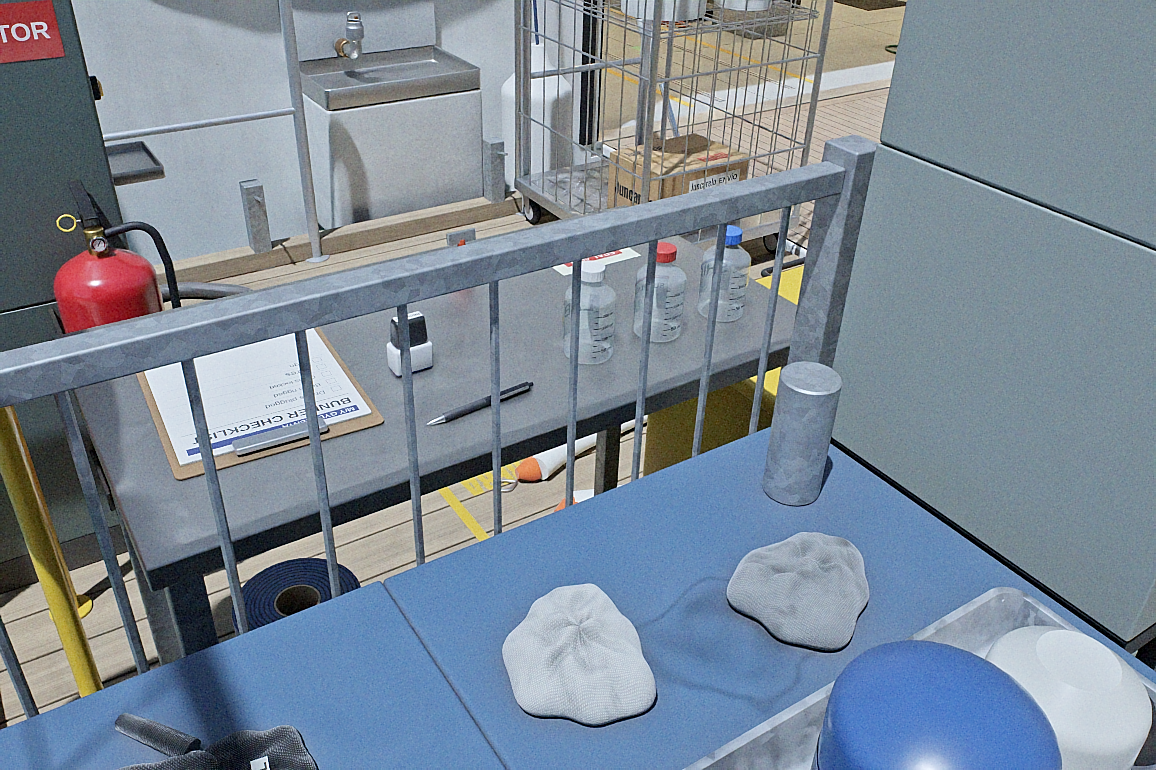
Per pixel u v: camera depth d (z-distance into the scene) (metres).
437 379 1.194
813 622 0.839
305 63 3.614
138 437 1.077
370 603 0.878
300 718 0.772
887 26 6.742
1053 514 0.946
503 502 2.337
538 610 0.832
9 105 1.635
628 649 0.793
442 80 3.521
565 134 3.938
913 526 0.989
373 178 3.551
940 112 0.930
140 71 3.334
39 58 1.627
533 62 3.823
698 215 0.991
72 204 1.760
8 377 0.692
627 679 0.775
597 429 1.156
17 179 1.693
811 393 0.936
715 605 0.889
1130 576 0.895
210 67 3.452
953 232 0.955
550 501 2.345
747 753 0.710
